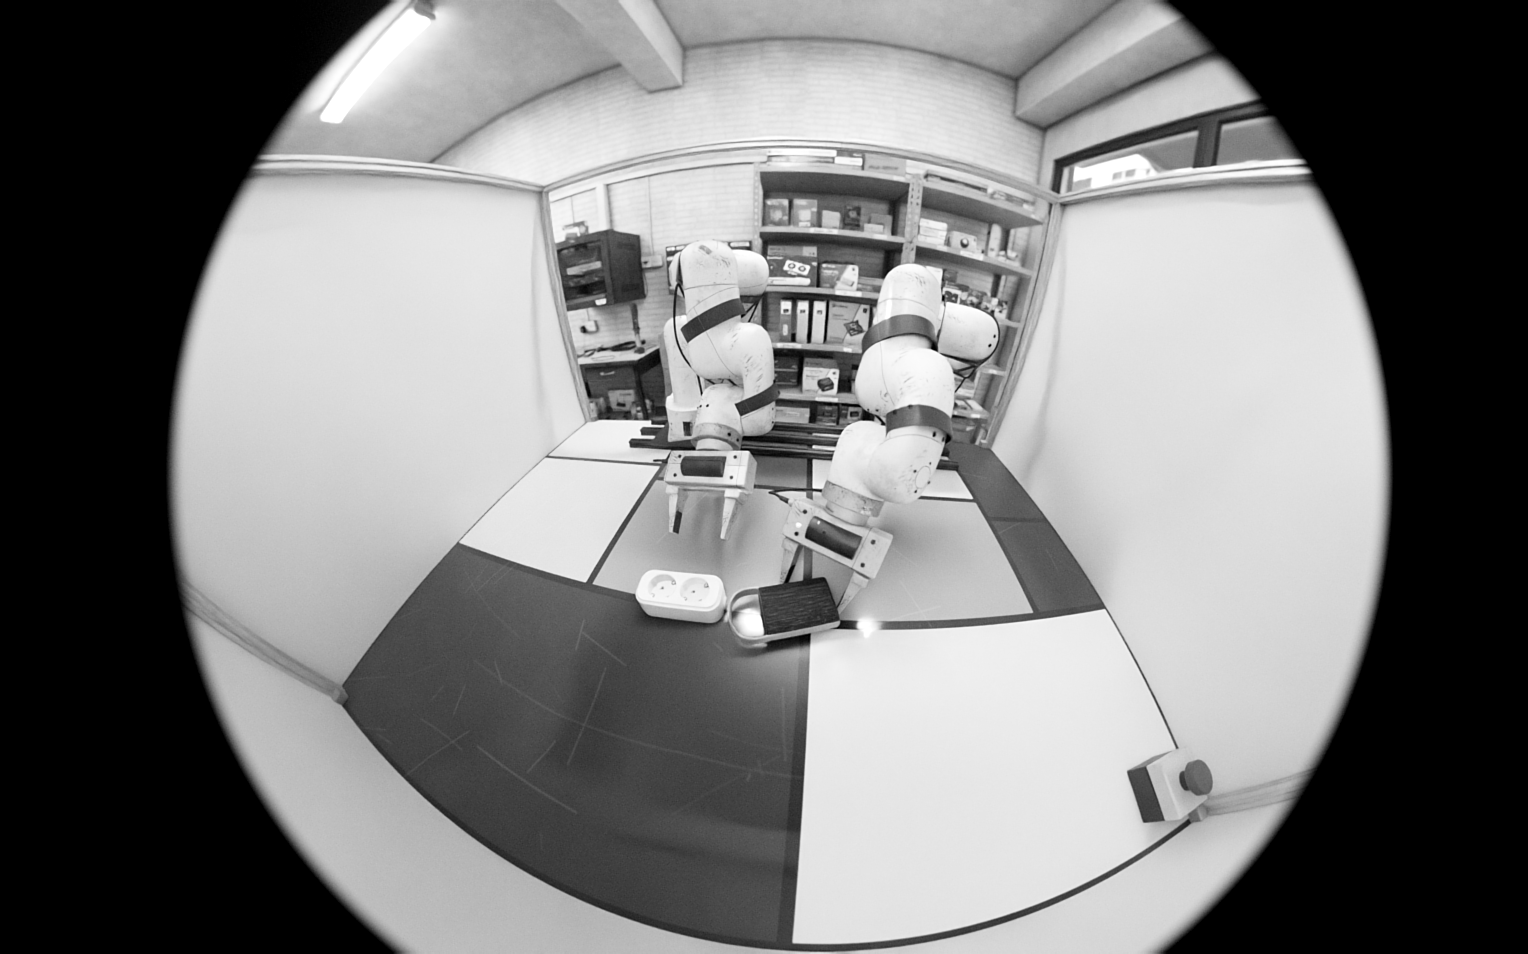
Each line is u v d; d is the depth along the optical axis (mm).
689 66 915
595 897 96
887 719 258
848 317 1724
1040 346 532
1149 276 229
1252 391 113
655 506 536
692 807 182
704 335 365
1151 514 270
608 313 2034
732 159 1337
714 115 1153
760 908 110
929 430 265
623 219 1587
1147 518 276
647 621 350
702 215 1593
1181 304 189
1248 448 124
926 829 159
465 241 315
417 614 274
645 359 1854
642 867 128
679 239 1697
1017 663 288
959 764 206
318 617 132
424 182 189
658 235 1675
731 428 421
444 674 223
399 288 228
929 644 329
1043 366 530
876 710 267
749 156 1325
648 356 1821
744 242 1588
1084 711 214
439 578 337
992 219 1294
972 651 313
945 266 1656
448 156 985
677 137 1241
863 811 181
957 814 164
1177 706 151
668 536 477
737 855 149
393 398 265
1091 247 327
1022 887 88
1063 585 378
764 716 265
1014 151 1048
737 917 102
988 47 563
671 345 576
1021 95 755
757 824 174
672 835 158
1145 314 255
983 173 367
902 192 1245
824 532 335
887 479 281
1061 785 156
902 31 632
